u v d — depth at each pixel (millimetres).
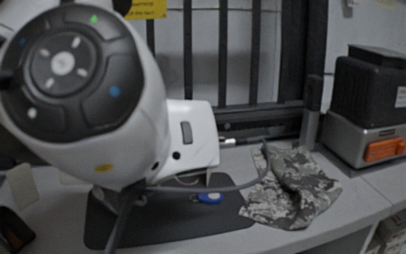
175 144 249
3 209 363
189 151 251
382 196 453
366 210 423
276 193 486
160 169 237
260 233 399
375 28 896
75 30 114
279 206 452
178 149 248
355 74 507
